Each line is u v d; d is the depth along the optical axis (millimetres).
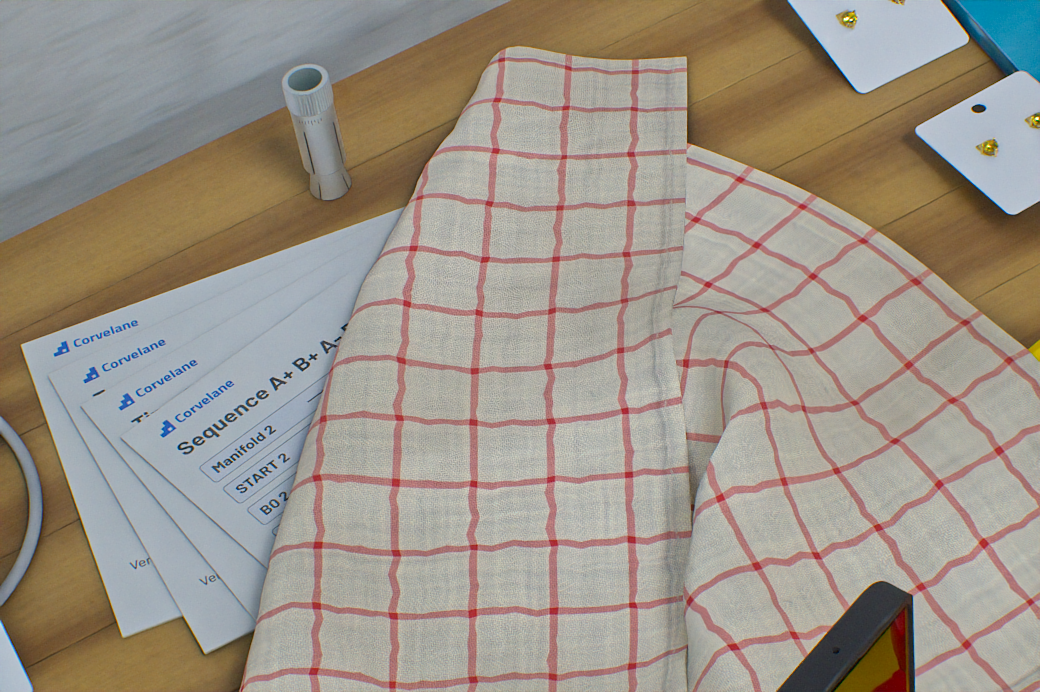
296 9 1060
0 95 1011
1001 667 808
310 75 954
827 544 836
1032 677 804
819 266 921
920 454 857
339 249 960
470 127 973
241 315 942
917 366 890
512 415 890
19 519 896
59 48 1011
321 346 926
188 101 1060
